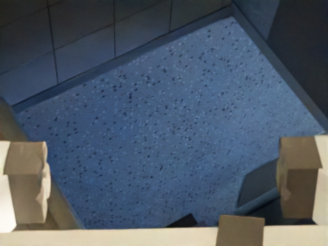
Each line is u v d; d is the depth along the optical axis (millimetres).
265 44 2665
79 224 2260
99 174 3251
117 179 3384
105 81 2705
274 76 3423
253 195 4549
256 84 3388
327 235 185
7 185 219
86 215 3506
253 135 3832
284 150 228
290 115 3888
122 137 3101
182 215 4182
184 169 3700
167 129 3263
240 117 3574
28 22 2233
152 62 2774
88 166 3140
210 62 3006
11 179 219
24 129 2450
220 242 180
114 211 3642
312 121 4125
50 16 2265
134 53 2656
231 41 2965
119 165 3286
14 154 225
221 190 4204
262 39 2667
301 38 2392
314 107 2566
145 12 2508
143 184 3578
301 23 2358
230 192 4308
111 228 3786
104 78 2686
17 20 2202
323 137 229
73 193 3259
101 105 2818
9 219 225
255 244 179
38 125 2694
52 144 2848
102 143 3050
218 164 3884
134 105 2949
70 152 2968
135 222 3894
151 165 3461
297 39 2413
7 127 2385
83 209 3438
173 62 2854
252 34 2742
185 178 3795
